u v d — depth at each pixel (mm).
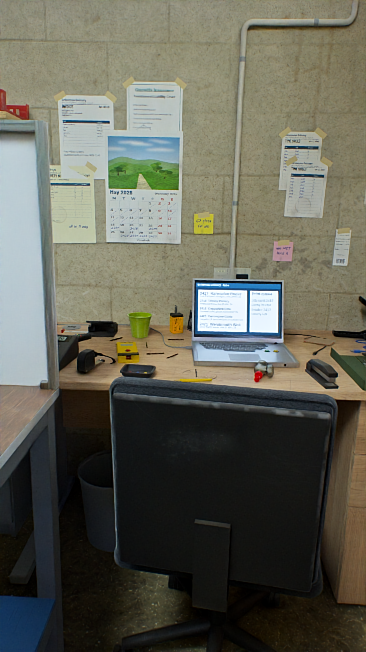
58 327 1903
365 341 1802
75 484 2127
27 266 1073
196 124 1788
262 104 1761
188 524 943
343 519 1435
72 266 1940
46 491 1145
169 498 931
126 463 923
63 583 1573
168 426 879
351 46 1704
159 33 1720
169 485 921
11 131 1004
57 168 1845
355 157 1792
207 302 1689
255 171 1819
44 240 1040
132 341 1728
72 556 1693
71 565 1651
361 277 1900
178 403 861
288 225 1863
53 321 1082
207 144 1803
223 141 1798
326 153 1793
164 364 1481
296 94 1748
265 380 1363
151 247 1907
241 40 1696
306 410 844
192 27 1711
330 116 1761
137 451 910
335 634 1411
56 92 1783
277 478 871
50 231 1043
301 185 1820
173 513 941
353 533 1421
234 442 864
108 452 1872
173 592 1546
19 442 905
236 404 849
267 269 1908
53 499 1166
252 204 1849
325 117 1763
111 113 1790
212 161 1817
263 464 867
